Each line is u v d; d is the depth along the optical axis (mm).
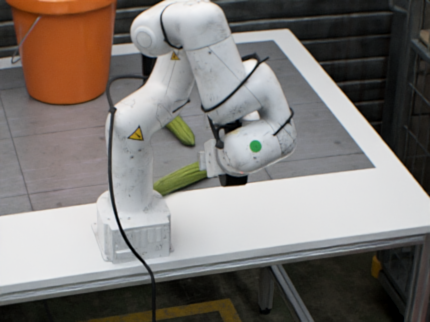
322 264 3630
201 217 2180
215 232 2140
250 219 2177
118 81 2632
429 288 2292
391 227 2164
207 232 2140
